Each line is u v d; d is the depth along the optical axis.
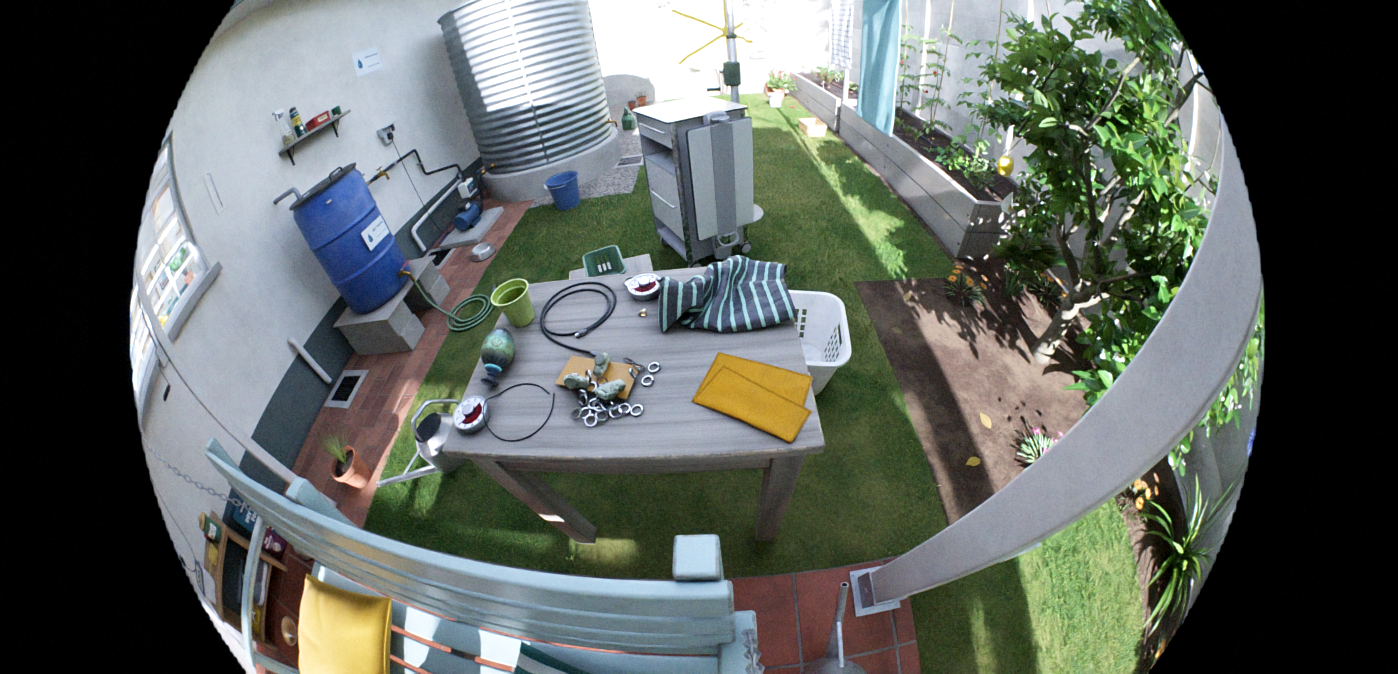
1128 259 0.652
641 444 0.596
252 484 0.310
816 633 0.870
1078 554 0.790
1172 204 0.367
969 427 1.280
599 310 0.843
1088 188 0.715
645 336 0.771
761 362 0.694
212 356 0.831
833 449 1.312
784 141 3.728
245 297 1.084
